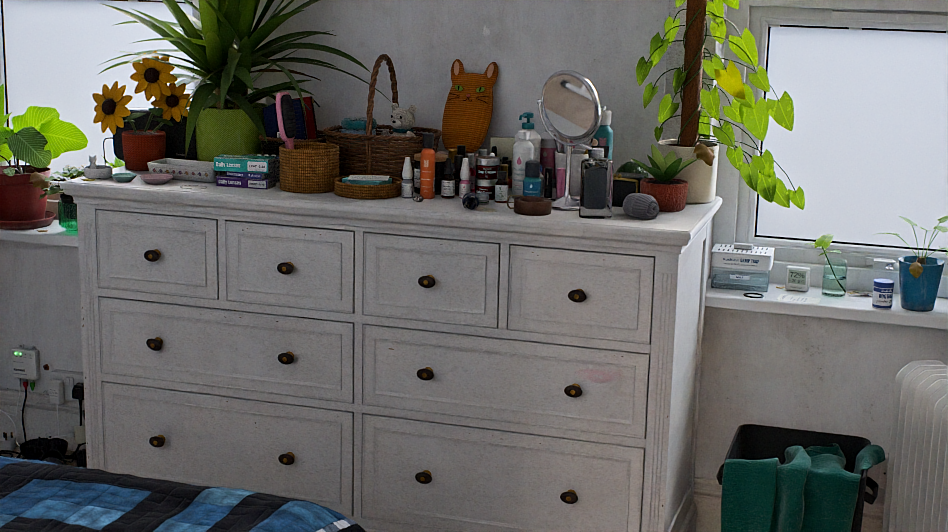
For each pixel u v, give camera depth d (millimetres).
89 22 4397
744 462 3426
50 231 4339
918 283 3598
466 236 3390
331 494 3643
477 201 3393
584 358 3368
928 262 3674
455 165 3584
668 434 3346
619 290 3309
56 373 4445
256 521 2526
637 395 3348
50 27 4440
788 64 3810
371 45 3961
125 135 3832
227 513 2568
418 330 3480
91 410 3805
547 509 3475
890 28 3707
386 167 3676
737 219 3910
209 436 3714
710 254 3925
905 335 3695
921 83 3721
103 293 3721
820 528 3402
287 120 3602
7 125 4554
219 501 2609
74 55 4435
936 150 3744
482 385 3459
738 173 3864
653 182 3449
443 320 3454
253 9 3775
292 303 3565
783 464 3615
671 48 3701
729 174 3868
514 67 3854
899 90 3741
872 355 3730
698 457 3926
